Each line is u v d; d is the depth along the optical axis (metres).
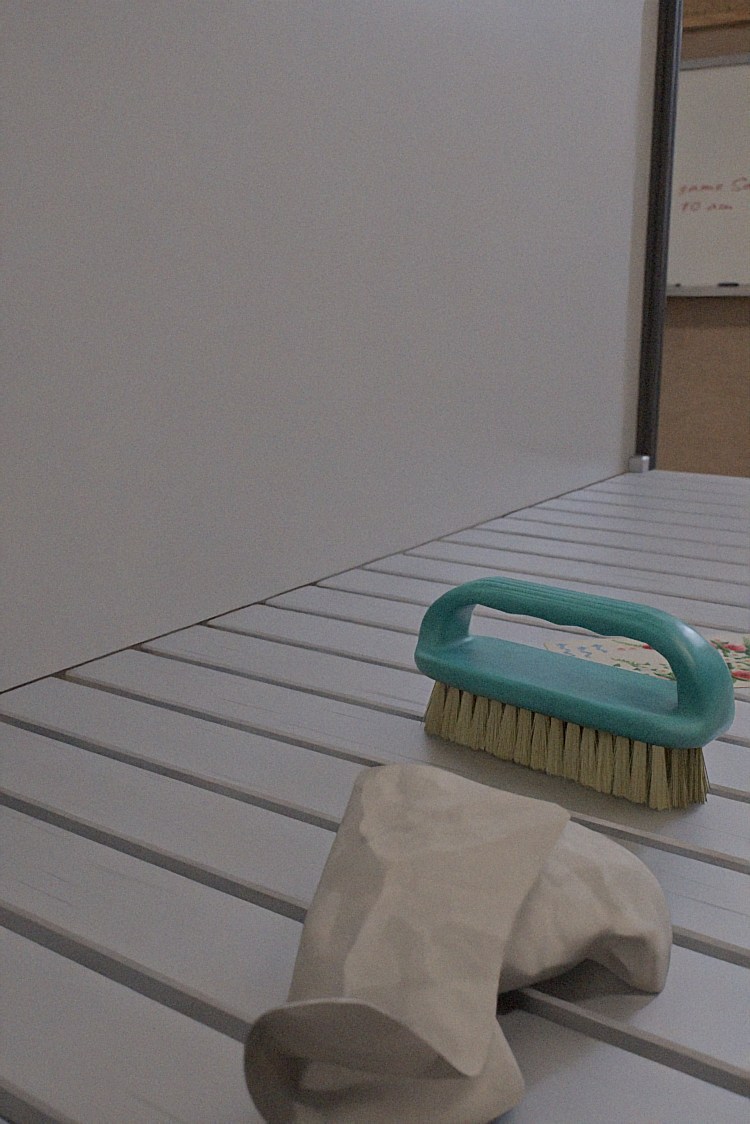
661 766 0.447
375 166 0.792
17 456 0.570
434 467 0.915
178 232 0.643
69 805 0.455
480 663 0.502
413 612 0.724
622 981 0.339
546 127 0.998
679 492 1.144
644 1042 0.315
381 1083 0.288
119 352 0.618
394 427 0.858
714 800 0.458
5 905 0.383
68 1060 0.305
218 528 0.705
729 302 2.364
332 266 0.767
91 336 0.600
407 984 0.291
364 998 0.296
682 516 1.025
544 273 1.033
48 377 0.580
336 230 0.765
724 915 0.375
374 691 0.583
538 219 1.009
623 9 1.098
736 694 0.579
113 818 0.444
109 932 0.365
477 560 0.861
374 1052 0.258
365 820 0.342
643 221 1.212
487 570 0.831
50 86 0.557
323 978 0.306
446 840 0.321
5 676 0.583
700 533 0.954
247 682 0.596
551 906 0.321
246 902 0.383
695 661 0.435
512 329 0.996
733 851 0.417
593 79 1.064
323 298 0.763
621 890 0.330
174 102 0.627
